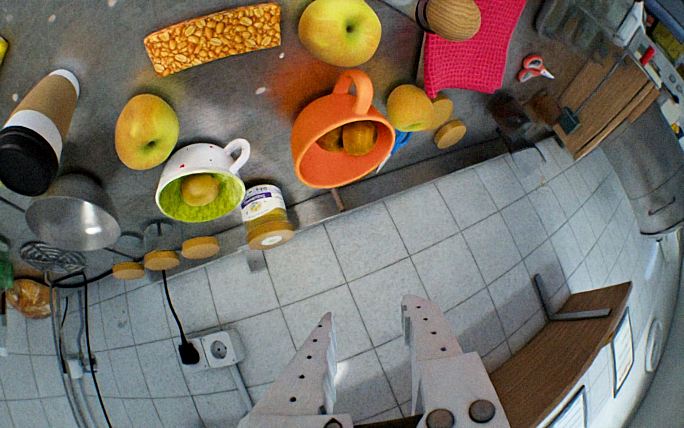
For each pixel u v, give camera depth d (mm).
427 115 266
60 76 71
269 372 396
